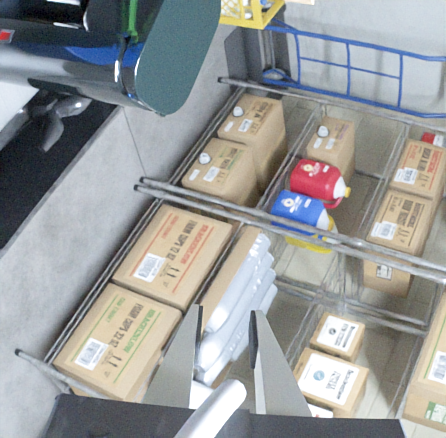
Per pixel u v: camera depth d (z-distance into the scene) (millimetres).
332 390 2011
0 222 1075
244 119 2890
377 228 2392
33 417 2410
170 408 168
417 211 2419
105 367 2141
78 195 2339
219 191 2621
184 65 598
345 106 2793
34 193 1106
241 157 2729
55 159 1155
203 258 2392
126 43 570
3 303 2096
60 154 1161
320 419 168
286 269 2837
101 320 2281
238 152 2753
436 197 2566
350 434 162
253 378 2511
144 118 2597
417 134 3260
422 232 2390
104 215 2530
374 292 2677
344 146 2760
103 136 2379
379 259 2221
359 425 166
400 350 2472
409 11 2914
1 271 2049
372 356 2480
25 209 1085
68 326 2266
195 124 3000
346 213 2988
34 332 2298
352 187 3089
